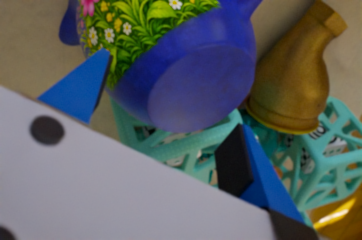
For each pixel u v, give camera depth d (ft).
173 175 0.275
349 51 1.523
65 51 1.038
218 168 0.529
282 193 0.447
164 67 0.630
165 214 0.242
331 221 10.475
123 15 0.669
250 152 0.495
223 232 0.258
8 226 0.180
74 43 1.010
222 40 0.654
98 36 0.697
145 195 0.245
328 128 1.499
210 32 0.649
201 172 1.067
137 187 0.246
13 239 0.170
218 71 0.682
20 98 0.250
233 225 0.269
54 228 0.192
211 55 0.653
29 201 0.196
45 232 0.188
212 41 0.645
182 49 0.632
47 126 0.235
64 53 1.040
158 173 0.268
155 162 0.275
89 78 0.416
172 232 0.233
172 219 0.242
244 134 0.530
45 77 1.063
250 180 0.454
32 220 0.189
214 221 0.261
